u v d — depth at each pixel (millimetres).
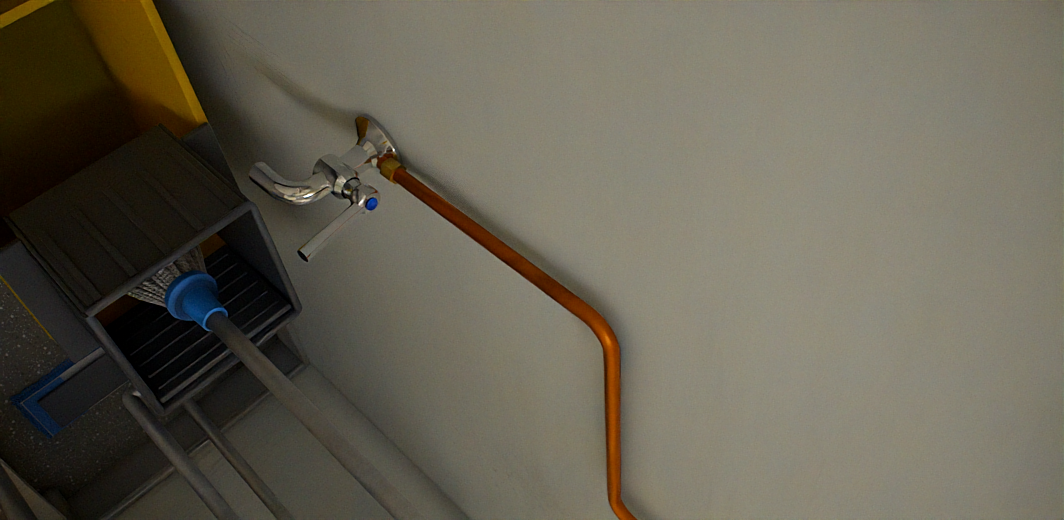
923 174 447
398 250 1094
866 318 542
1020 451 513
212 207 1073
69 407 1656
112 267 1026
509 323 971
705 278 643
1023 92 383
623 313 766
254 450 1851
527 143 714
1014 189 414
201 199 1083
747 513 821
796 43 456
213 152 1195
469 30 677
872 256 507
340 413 1889
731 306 640
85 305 996
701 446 808
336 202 1160
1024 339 462
